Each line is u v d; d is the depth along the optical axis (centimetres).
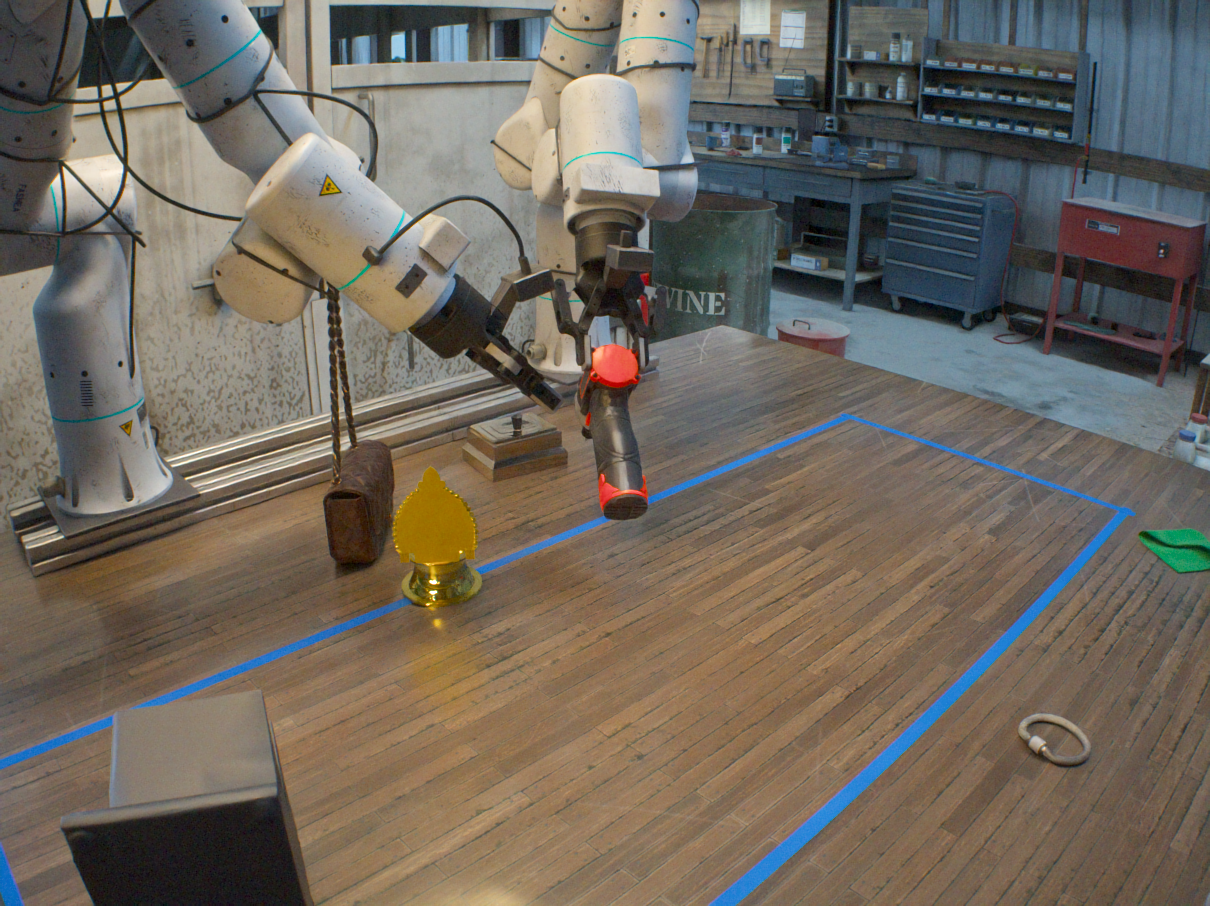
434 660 88.2
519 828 68.2
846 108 613.8
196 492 110.7
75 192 91.3
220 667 85.3
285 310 86.3
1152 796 68.8
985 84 535.0
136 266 163.4
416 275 83.2
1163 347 466.4
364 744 76.4
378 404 142.1
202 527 112.0
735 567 105.8
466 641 91.3
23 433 156.0
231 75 78.0
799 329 384.0
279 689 82.8
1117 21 476.9
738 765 75.2
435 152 203.7
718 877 63.8
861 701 83.0
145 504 106.9
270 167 87.1
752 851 66.2
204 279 174.6
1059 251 484.0
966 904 60.3
